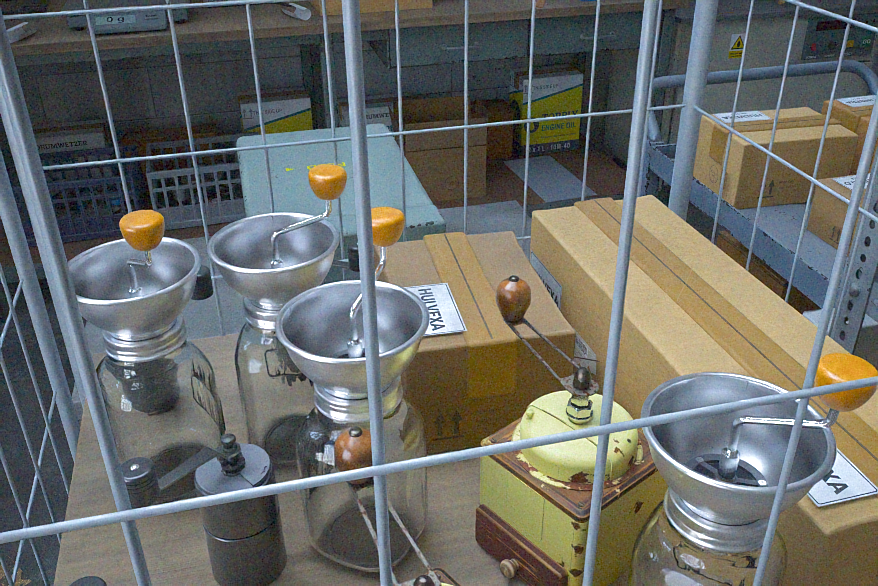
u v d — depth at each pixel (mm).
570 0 2798
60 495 2120
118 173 3428
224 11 2715
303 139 1421
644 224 948
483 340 764
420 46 2697
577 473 629
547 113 3477
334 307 663
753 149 1441
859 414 658
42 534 238
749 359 717
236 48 2566
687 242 910
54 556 1951
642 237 914
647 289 825
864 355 985
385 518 274
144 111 3334
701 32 973
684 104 1019
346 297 664
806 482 464
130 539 252
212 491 631
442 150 3067
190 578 692
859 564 582
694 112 1020
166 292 652
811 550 572
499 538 687
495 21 2684
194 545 722
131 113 3325
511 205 1663
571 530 621
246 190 1246
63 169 3054
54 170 3048
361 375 582
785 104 3361
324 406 627
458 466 803
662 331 761
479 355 767
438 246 923
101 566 704
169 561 707
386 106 3300
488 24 2716
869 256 871
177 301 671
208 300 1364
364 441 537
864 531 567
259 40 2571
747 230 1398
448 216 1623
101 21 2462
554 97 3452
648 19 213
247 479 639
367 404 616
